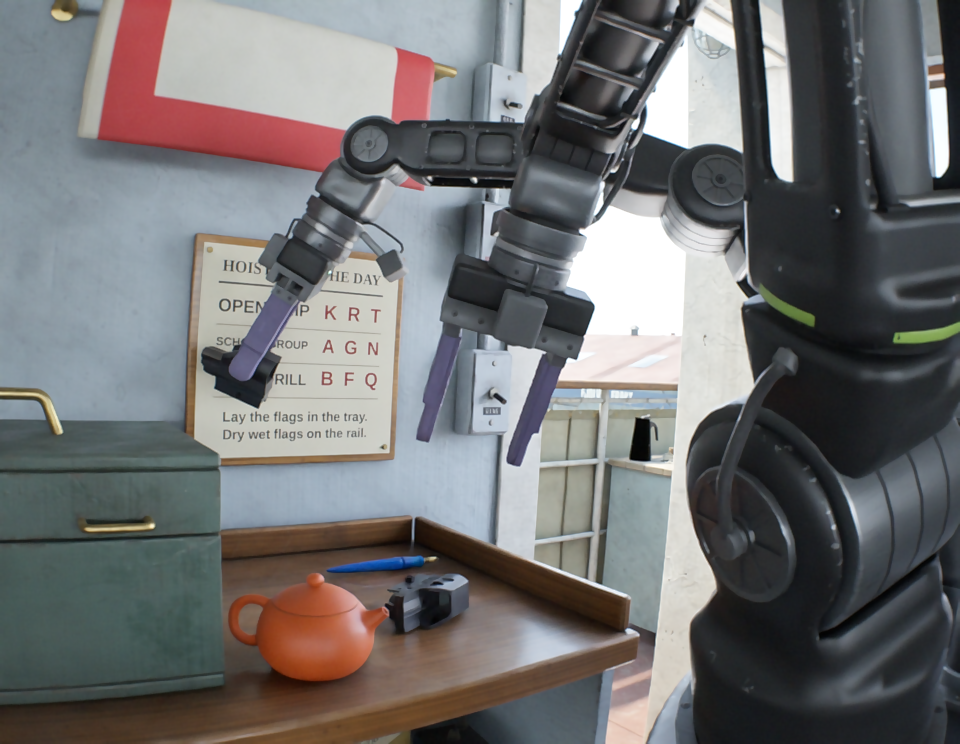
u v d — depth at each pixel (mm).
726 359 1801
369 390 888
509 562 774
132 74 626
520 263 524
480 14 967
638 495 3006
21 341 646
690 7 345
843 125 208
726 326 1803
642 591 2962
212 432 770
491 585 770
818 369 245
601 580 3251
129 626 434
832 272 229
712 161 637
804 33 223
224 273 769
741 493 283
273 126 723
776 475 267
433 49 924
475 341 995
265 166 799
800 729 281
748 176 265
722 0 1309
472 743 689
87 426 544
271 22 708
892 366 229
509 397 985
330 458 861
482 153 686
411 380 936
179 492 454
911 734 284
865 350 237
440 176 688
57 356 671
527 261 524
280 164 732
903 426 240
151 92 641
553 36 1041
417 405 944
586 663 600
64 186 661
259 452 805
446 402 971
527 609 698
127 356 718
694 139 1886
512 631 636
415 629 628
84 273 683
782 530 263
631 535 3027
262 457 808
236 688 476
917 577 295
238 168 779
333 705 469
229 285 773
